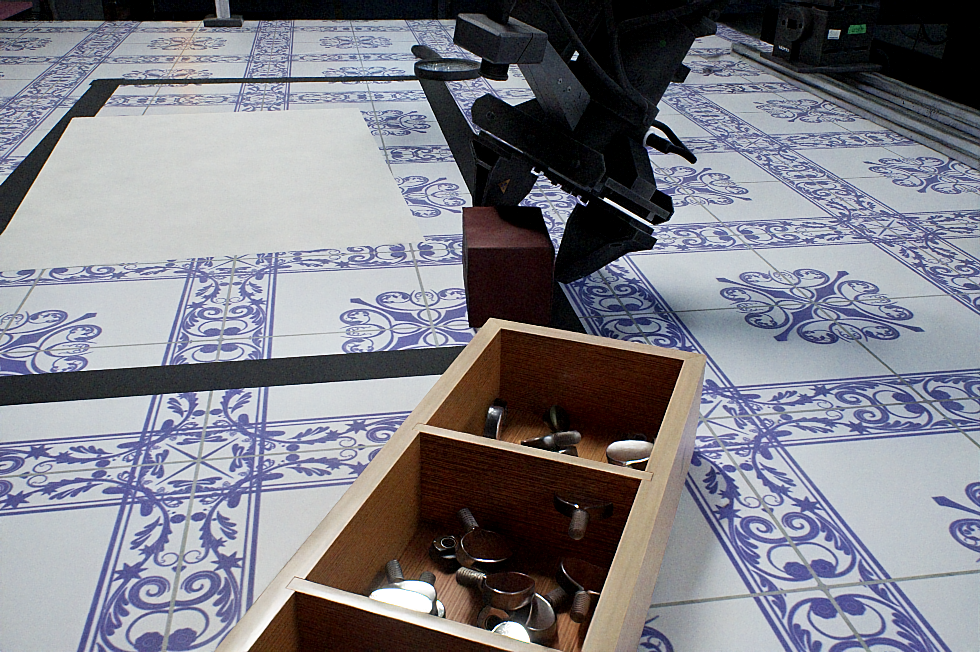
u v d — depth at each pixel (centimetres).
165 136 92.5
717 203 77.3
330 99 108.3
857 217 74.7
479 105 57.8
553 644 32.4
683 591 35.9
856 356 53.5
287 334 54.7
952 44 420.9
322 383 49.7
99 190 77.3
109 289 60.0
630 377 43.3
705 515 40.1
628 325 56.5
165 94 108.9
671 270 64.3
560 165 53.3
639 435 43.3
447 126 98.2
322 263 64.4
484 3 698.9
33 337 53.9
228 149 88.9
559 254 56.1
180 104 104.7
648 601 34.3
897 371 51.9
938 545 38.7
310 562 29.5
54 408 47.0
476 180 61.3
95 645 33.1
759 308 59.0
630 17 54.1
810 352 53.8
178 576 36.2
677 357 42.1
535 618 32.7
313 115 101.3
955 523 40.0
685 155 54.0
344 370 50.9
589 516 34.4
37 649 32.9
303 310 57.7
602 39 55.0
